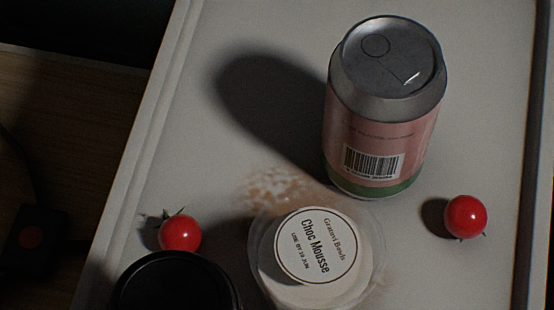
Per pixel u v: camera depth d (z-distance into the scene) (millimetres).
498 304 547
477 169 594
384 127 497
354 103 494
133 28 1382
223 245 565
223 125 609
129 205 576
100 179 832
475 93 624
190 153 598
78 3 1363
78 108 871
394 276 555
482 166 595
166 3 1309
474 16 658
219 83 626
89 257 545
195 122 610
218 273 441
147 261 442
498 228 572
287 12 658
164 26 1358
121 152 847
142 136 588
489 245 566
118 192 567
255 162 595
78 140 853
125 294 435
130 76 890
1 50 924
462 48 643
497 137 606
